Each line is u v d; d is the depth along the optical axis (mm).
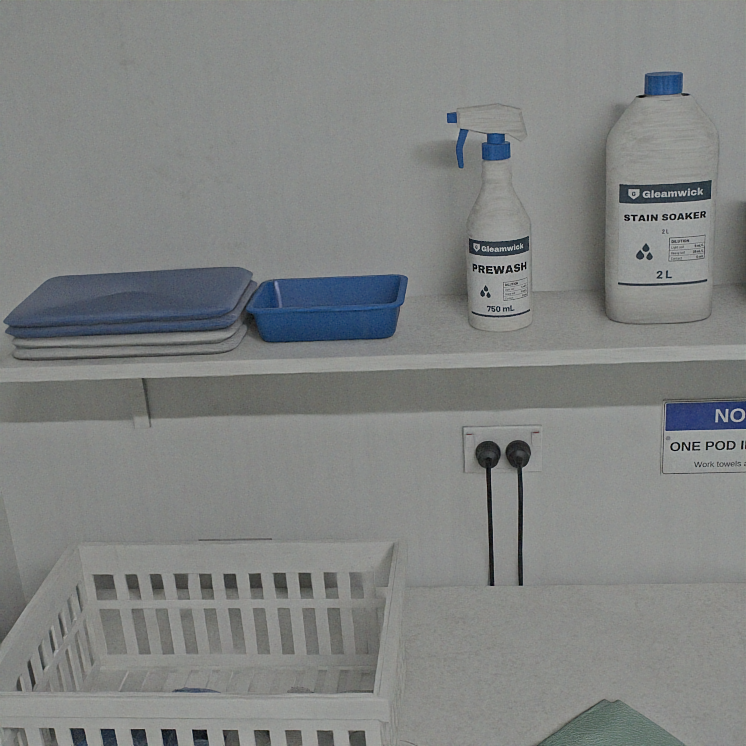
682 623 1523
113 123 1470
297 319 1347
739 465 1567
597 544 1639
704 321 1338
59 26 1429
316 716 1116
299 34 1406
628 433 1569
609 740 1278
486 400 1570
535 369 1546
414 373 1564
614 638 1502
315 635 1558
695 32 1361
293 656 1477
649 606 1568
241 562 1430
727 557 1628
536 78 1399
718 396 1536
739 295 1424
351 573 1697
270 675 1468
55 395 1629
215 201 1497
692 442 1561
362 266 1513
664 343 1275
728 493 1589
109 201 1511
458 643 1516
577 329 1342
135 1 1409
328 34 1402
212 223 1509
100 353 1351
